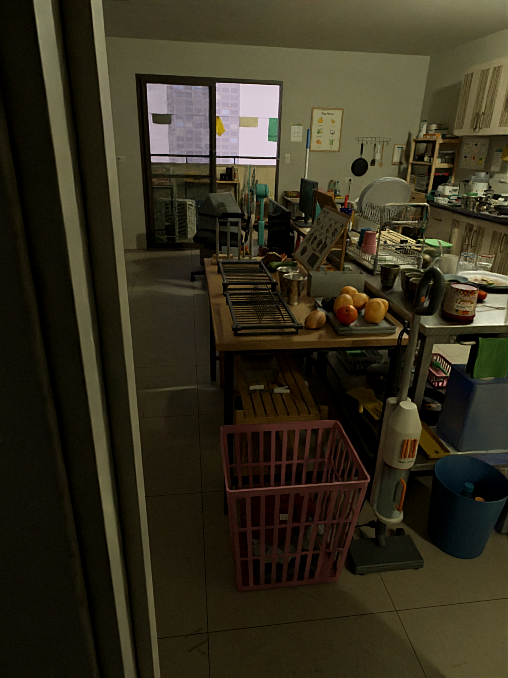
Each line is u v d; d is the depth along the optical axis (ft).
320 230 7.847
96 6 0.614
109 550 0.796
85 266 0.674
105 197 0.674
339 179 20.338
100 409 0.752
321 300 5.827
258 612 4.688
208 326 11.972
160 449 7.122
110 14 14.075
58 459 0.670
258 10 13.167
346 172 20.260
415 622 4.638
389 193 7.440
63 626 0.798
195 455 7.009
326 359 9.159
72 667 0.843
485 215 12.654
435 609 4.776
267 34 15.972
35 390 0.615
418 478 6.664
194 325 12.010
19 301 0.565
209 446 7.226
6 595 0.752
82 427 0.684
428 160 17.522
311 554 4.753
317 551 4.743
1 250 0.538
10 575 0.736
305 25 14.640
